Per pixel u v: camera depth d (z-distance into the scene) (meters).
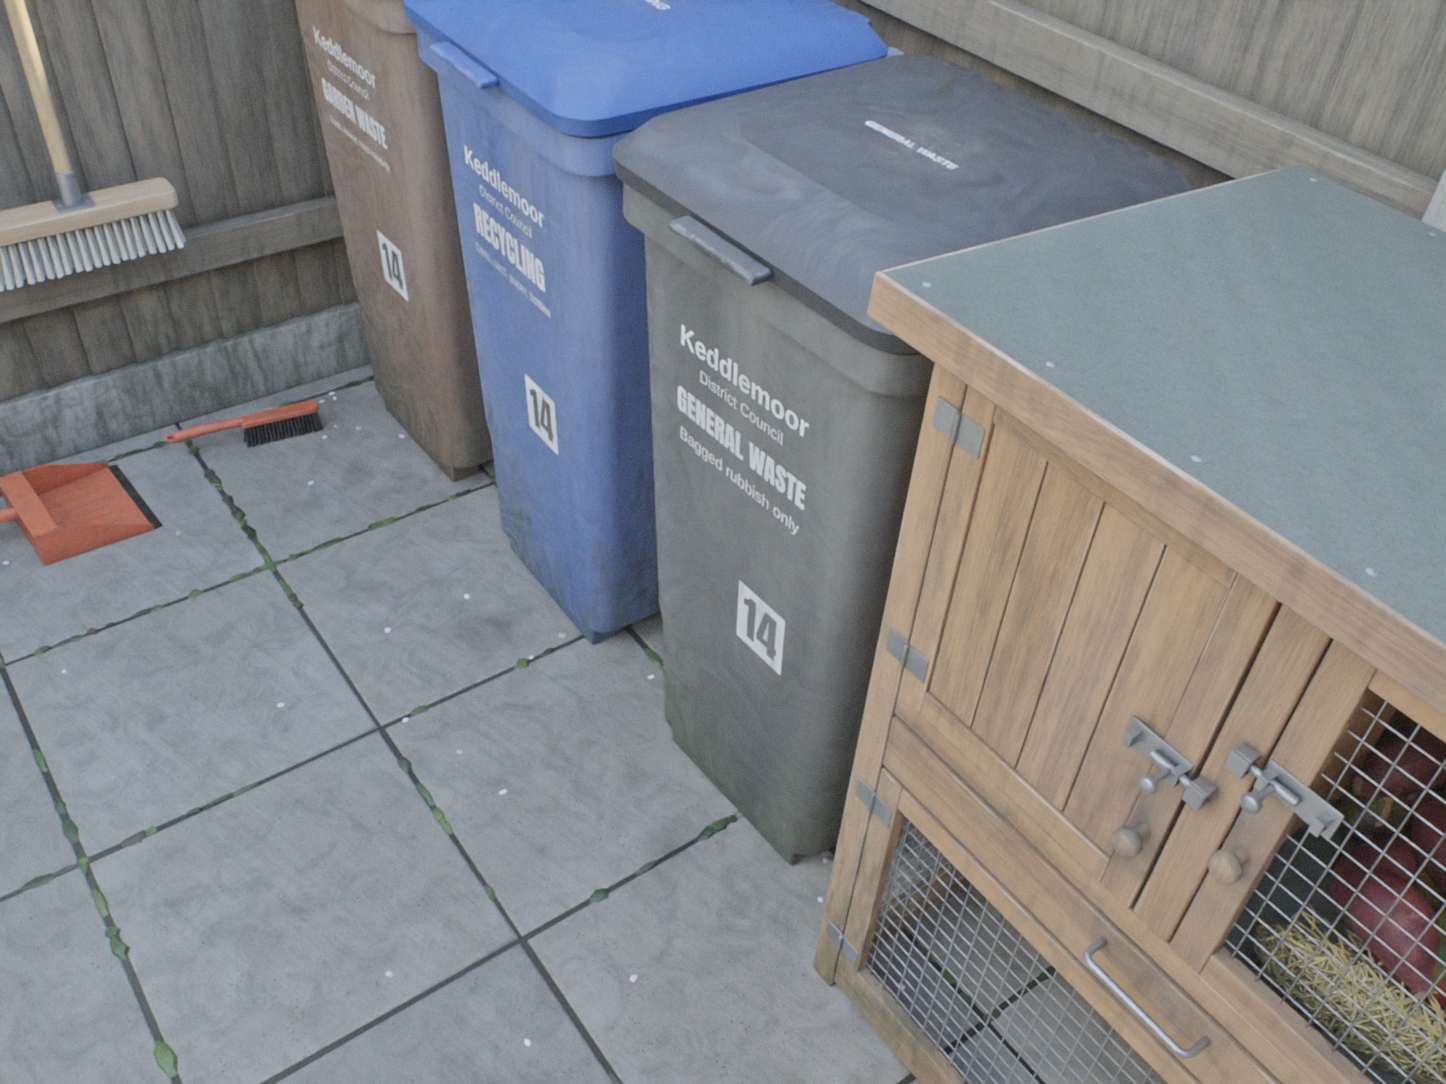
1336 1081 1.028
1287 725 0.954
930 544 1.217
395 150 2.042
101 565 2.292
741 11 1.672
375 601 2.264
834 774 1.717
